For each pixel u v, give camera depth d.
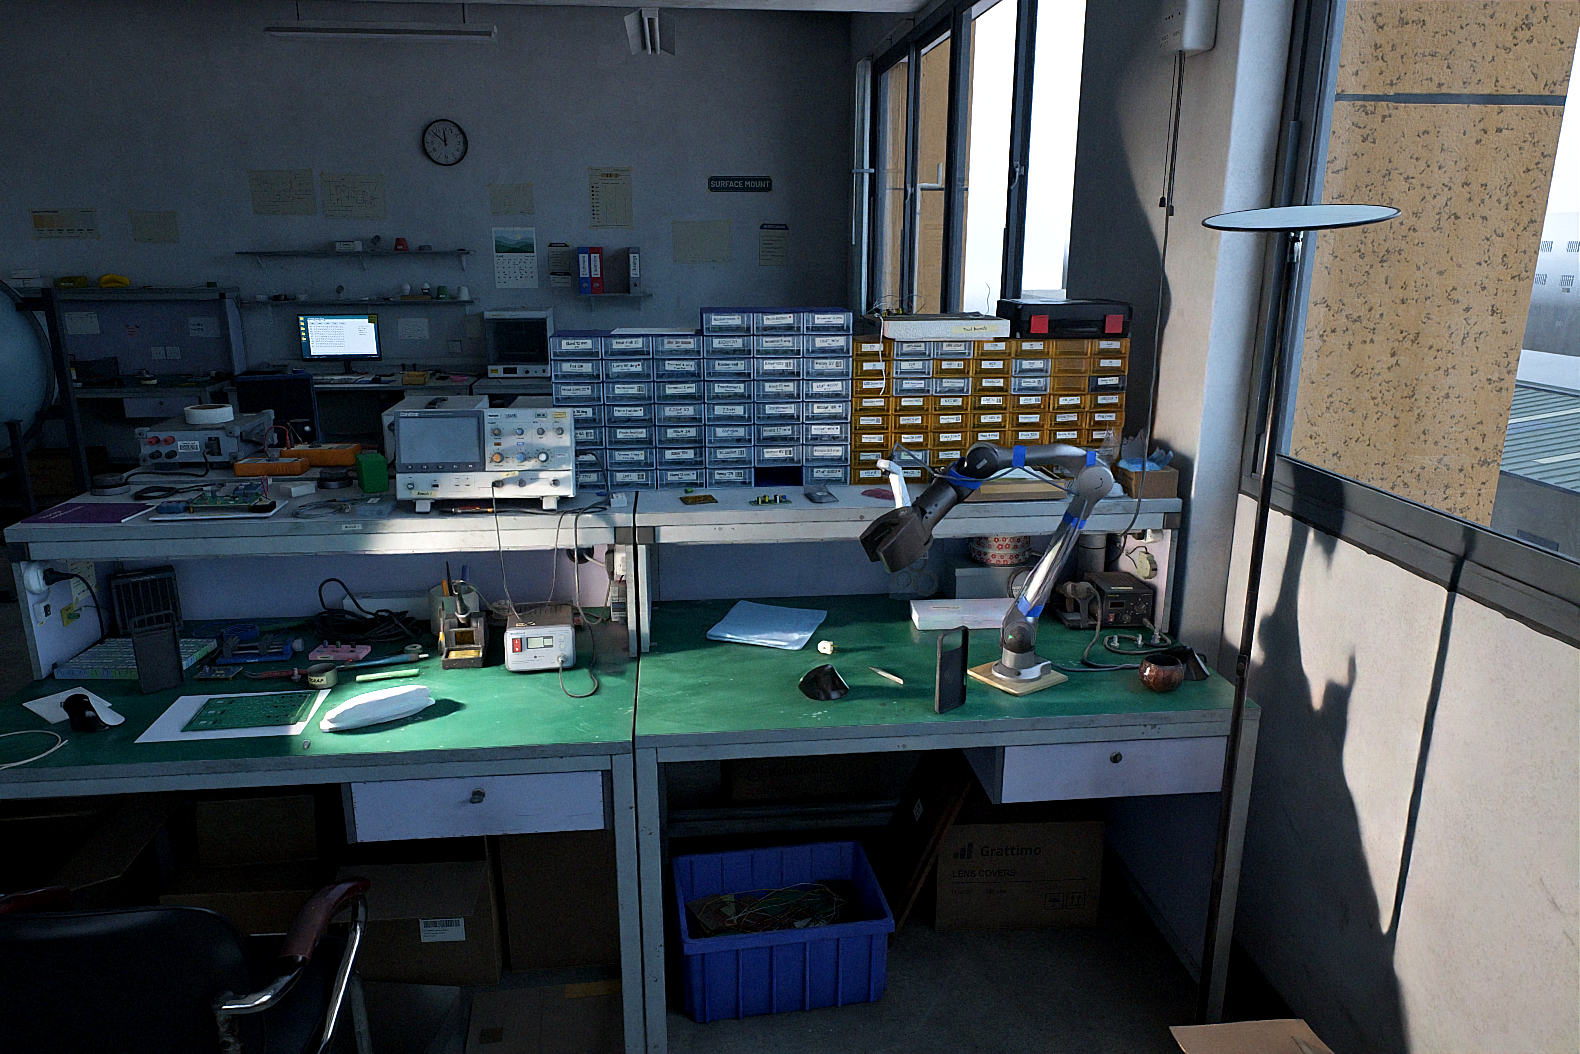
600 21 7.321
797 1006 2.462
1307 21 2.172
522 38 7.299
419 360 7.762
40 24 6.985
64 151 7.194
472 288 7.694
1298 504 2.238
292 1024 1.822
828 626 2.583
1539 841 1.626
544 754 2.013
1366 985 2.053
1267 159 2.277
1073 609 2.675
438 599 2.516
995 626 2.567
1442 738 1.829
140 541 2.241
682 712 2.119
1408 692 1.911
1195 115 2.401
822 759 3.134
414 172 7.451
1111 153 2.863
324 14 7.138
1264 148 2.270
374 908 2.329
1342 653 2.099
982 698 2.184
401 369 7.791
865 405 2.536
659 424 2.497
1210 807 2.317
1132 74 2.721
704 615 2.657
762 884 2.725
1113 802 2.842
